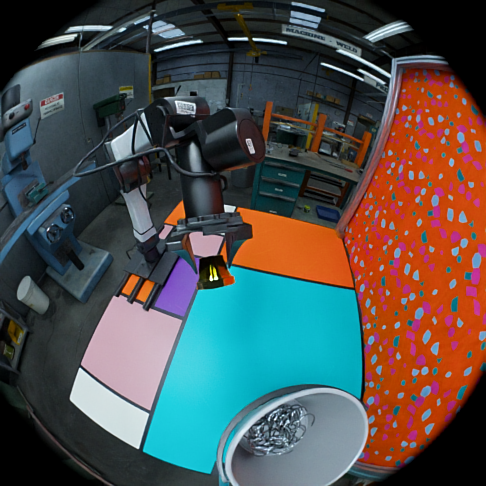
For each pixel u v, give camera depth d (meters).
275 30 2.702
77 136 1.246
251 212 0.935
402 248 0.389
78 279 1.215
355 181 1.394
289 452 0.192
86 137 1.383
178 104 0.151
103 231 1.871
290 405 0.317
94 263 1.375
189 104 0.163
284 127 3.457
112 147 0.266
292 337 0.491
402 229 0.396
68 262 1.267
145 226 0.472
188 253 0.233
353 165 1.756
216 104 6.739
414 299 0.290
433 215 0.254
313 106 2.853
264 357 0.444
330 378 0.383
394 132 0.393
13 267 0.690
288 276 0.660
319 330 0.506
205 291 0.591
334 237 0.853
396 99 0.295
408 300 0.314
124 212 2.166
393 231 0.451
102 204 2.137
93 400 0.245
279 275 0.661
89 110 1.212
